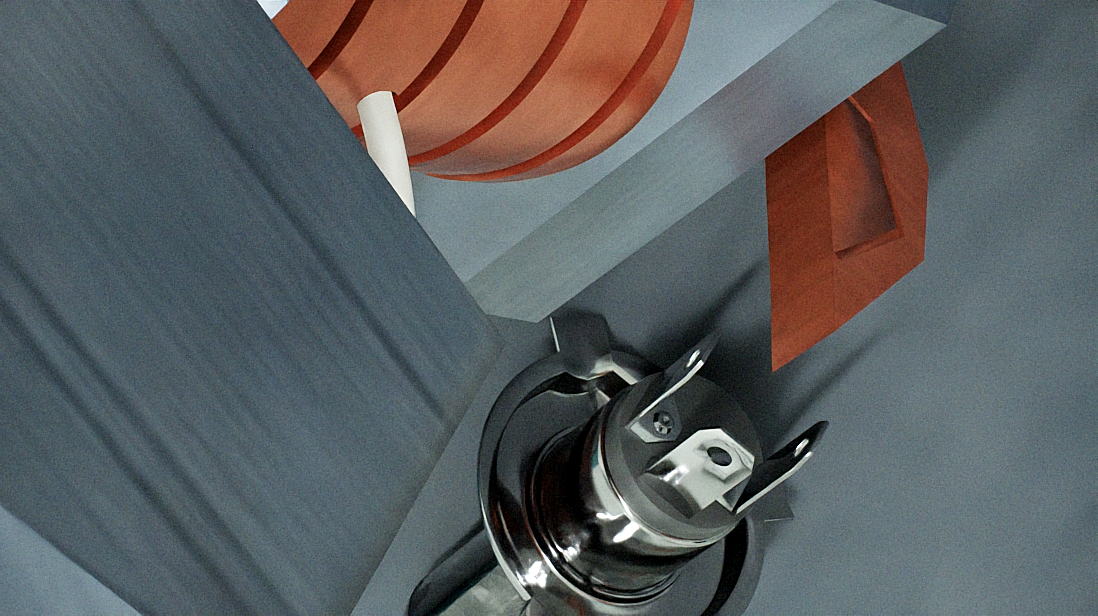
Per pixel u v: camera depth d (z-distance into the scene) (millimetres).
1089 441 377
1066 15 346
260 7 202
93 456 172
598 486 363
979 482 386
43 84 180
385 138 260
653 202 299
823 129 310
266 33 201
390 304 201
